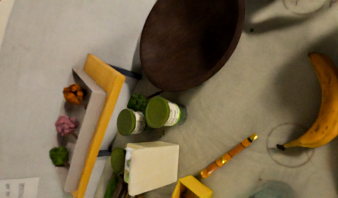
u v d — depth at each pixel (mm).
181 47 409
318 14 247
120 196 474
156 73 393
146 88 493
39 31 315
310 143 224
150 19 411
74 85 350
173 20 413
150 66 403
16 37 291
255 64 309
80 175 356
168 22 416
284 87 275
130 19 433
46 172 461
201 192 311
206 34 369
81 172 354
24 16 284
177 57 409
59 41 349
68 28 350
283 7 283
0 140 343
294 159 254
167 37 423
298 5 267
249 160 298
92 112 311
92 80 349
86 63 394
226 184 319
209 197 330
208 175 331
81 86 390
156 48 423
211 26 361
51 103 395
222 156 316
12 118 346
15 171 395
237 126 318
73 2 332
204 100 368
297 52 266
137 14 439
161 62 413
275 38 290
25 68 326
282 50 281
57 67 370
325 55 226
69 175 336
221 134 336
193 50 387
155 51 421
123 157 402
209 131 353
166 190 408
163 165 355
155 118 348
